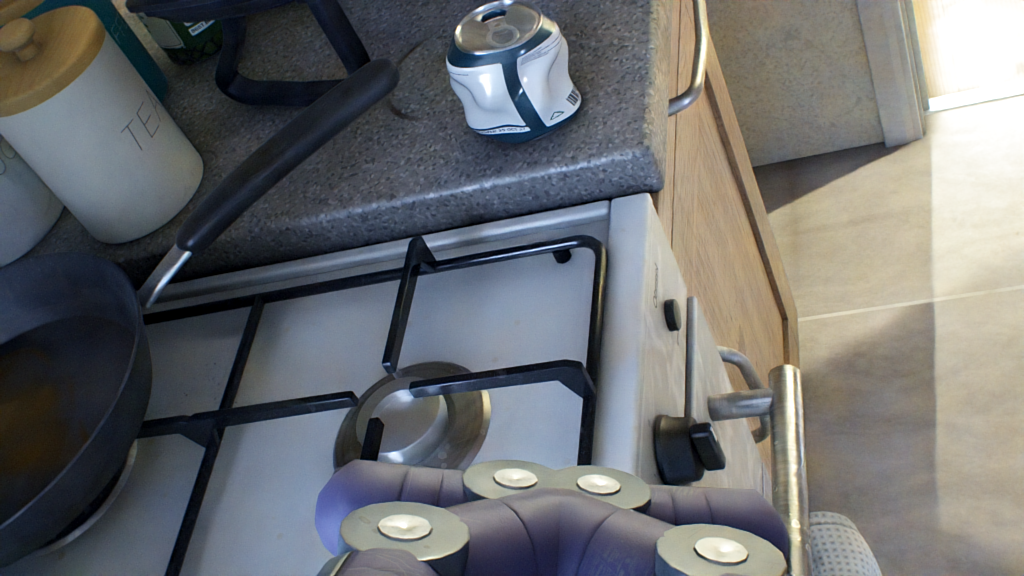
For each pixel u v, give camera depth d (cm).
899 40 177.7
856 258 180.5
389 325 77.4
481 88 74.2
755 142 197.0
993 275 169.5
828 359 170.7
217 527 71.6
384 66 75.5
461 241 79.4
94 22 81.4
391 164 82.5
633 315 69.2
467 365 72.6
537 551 20.0
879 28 175.9
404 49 91.3
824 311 176.4
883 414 161.7
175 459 76.7
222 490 73.4
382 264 81.6
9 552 67.8
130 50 96.5
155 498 75.1
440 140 82.1
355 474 21.6
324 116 74.7
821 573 90.2
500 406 69.5
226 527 71.3
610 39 82.4
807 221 188.9
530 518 20.2
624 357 67.5
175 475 75.8
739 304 122.9
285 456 73.3
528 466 22.3
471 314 75.3
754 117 193.1
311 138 74.5
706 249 111.1
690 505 21.5
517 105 75.3
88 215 86.5
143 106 84.5
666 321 74.1
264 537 69.7
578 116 78.3
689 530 20.1
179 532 70.3
